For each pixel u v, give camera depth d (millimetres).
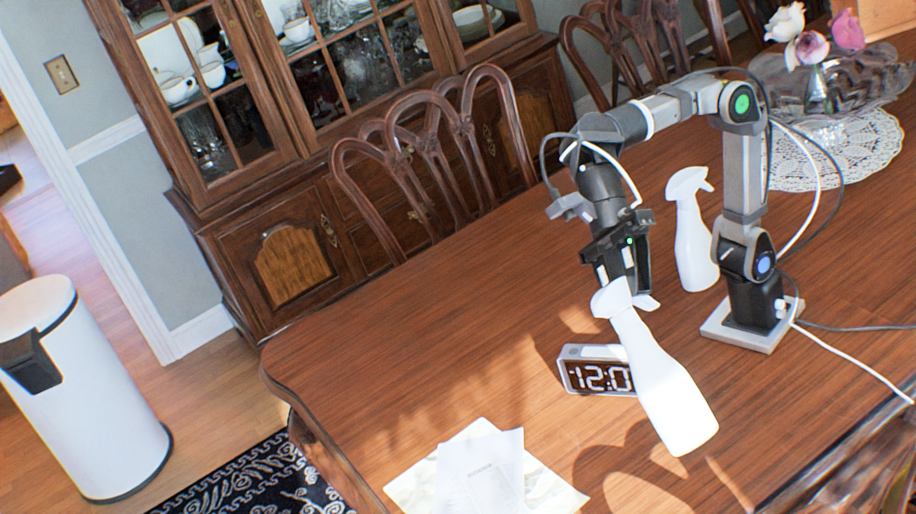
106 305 4145
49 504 3041
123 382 2912
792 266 1658
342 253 3243
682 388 1131
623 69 2525
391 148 2284
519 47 3372
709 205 1905
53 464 3230
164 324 3491
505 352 1713
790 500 1272
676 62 2593
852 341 1455
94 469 2879
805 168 1905
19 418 3564
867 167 1837
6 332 2626
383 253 3326
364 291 2043
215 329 3608
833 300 1549
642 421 1460
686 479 1334
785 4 3892
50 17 2953
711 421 1134
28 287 2834
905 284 1523
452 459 1520
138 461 2943
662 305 1684
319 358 1882
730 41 4432
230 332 3613
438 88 2331
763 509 1265
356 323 1947
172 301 3496
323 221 3165
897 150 1856
